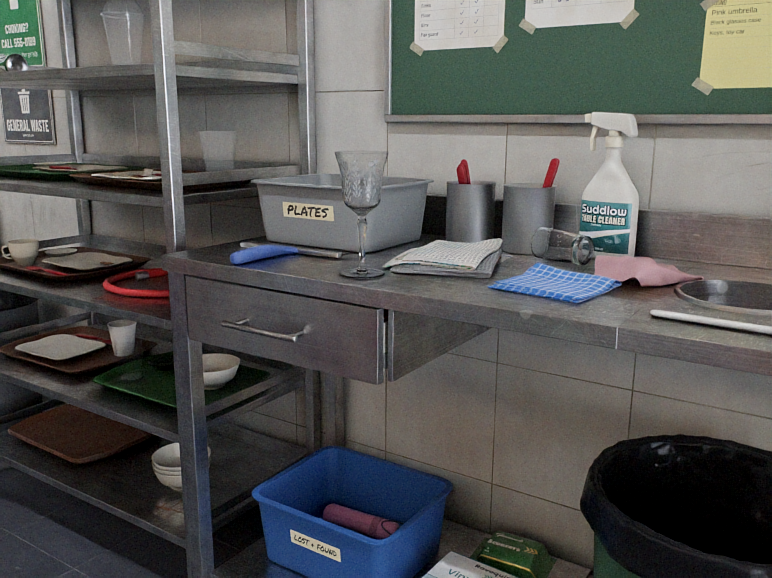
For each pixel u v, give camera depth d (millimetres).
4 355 2095
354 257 1362
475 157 1555
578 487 1569
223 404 1662
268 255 1339
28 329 2229
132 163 2168
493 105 1494
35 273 1903
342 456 1752
